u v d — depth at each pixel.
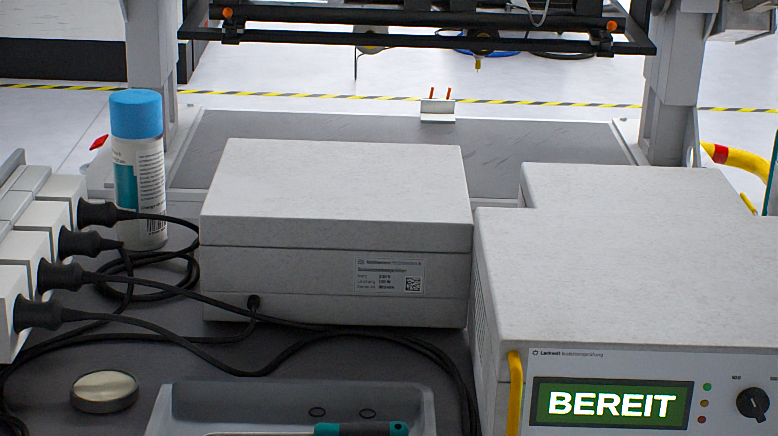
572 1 3.401
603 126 4.060
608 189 1.436
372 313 1.312
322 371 1.241
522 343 0.992
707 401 1.013
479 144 3.839
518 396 0.967
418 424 1.143
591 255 1.157
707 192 1.438
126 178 1.462
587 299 1.067
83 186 1.399
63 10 5.130
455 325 1.318
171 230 1.565
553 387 1.006
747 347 0.996
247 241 1.277
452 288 1.300
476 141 3.866
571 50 3.300
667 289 1.093
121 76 5.254
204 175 3.493
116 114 1.434
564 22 3.359
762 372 1.003
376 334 1.302
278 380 1.173
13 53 5.212
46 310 1.143
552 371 1.002
